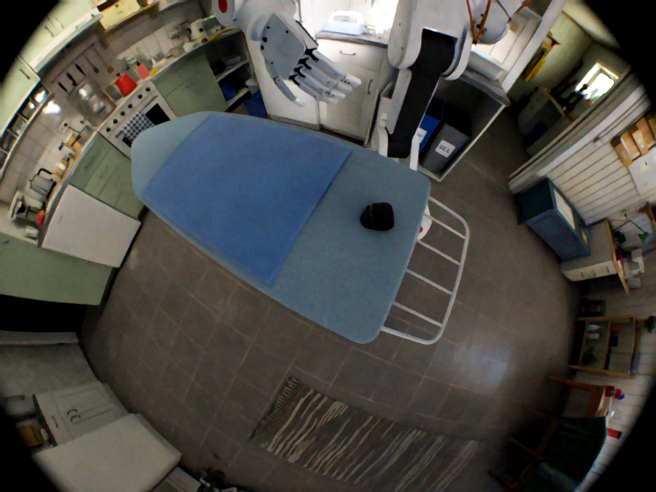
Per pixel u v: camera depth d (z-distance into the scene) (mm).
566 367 729
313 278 286
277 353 1025
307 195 321
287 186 329
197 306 1106
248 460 759
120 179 917
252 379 971
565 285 1023
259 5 105
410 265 1166
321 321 269
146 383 898
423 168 1378
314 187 326
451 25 190
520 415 699
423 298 1101
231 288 1143
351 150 356
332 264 292
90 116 460
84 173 592
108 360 912
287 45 153
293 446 815
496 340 971
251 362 1006
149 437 620
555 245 1015
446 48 252
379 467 731
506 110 1856
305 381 972
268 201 322
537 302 1017
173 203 329
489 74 539
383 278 284
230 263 295
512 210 1287
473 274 1131
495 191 1346
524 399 750
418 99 441
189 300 1117
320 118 1359
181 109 1119
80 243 699
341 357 1014
